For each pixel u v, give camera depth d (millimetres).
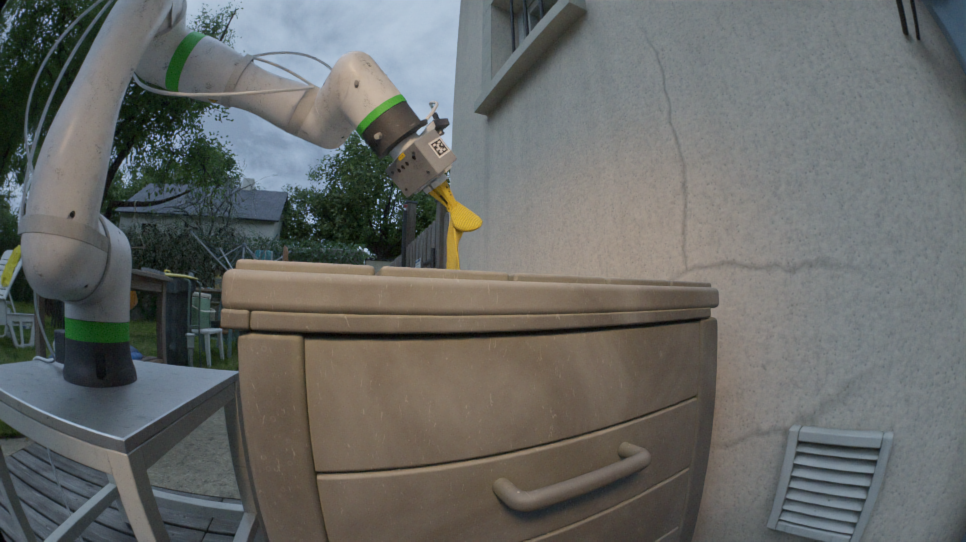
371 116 497
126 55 185
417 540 226
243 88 447
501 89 1208
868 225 253
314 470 202
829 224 310
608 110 733
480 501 255
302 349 211
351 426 221
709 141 496
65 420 114
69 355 201
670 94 565
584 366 315
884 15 137
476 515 251
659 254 607
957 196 111
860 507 178
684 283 400
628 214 684
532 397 287
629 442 334
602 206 759
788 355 361
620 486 324
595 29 755
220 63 395
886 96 190
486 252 1344
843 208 288
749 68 398
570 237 866
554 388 298
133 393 267
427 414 247
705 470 397
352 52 467
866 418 226
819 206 323
